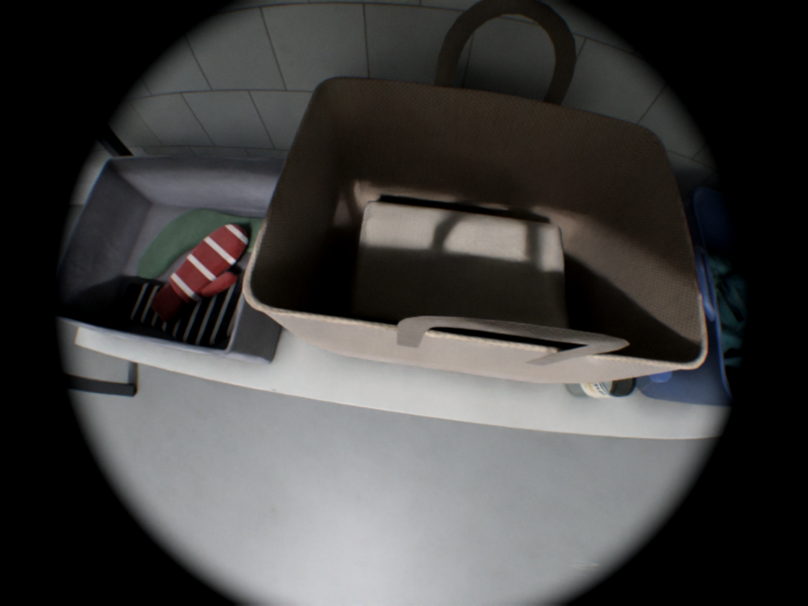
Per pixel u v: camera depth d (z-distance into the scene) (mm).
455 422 759
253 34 398
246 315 456
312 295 470
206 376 570
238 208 684
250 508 684
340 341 363
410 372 580
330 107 393
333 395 565
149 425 736
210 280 596
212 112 553
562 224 581
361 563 652
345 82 365
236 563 638
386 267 472
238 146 644
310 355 588
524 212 570
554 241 483
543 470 723
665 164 335
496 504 698
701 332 266
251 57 437
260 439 737
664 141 462
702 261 377
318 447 735
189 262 603
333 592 627
